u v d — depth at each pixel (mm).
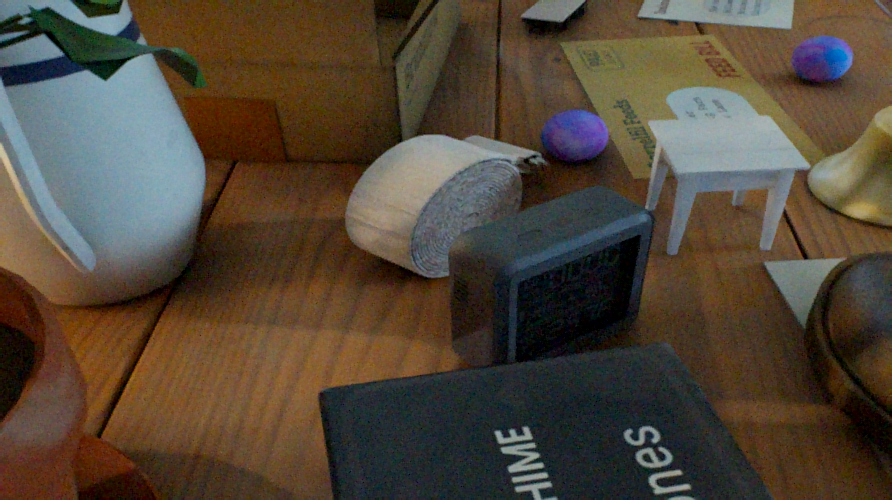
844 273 378
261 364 388
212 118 513
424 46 555
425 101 576
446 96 603
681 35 685
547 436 285
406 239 397
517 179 436
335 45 469
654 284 430
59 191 353
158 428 358
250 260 451
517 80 622
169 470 340
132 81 354
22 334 268
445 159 404
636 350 318
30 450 212
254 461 343
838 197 477
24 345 264
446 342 398
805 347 392
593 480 270
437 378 308
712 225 471
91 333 406
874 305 350
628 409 294
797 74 624
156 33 475
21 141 298
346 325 408
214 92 501
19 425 208
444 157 406
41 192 309
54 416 221
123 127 355
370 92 490
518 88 612
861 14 715
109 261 388
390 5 704
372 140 514
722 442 282
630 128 559
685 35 685
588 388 303
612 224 341
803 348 391
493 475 272
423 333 403
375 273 441
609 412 293
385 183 403
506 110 585
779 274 431
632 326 405
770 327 403
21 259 378
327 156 526
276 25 463
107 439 353
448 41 652
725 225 471
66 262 381
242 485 333
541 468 274
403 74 497
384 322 410
